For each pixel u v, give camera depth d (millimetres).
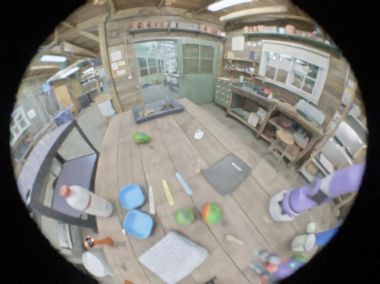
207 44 1739
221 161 475
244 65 1773
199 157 512
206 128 703
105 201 267
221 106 2904
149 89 4964
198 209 317
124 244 174
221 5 542
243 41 1375
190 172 447
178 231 249
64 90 2128
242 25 1067
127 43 1161
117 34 906
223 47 1933
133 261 123
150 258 128
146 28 970
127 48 1242
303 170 976
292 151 1174
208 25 1361
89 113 3197
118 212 277
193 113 876
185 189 381
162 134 657
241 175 408
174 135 648
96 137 1865
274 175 393
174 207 323
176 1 574
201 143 591
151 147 568
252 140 1738
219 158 504
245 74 1888
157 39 1352
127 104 2090
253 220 253
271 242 152
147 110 904
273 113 1668
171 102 1088
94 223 290
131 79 1757
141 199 334
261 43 1075
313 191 122
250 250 154
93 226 266
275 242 145
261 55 1268
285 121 1324
